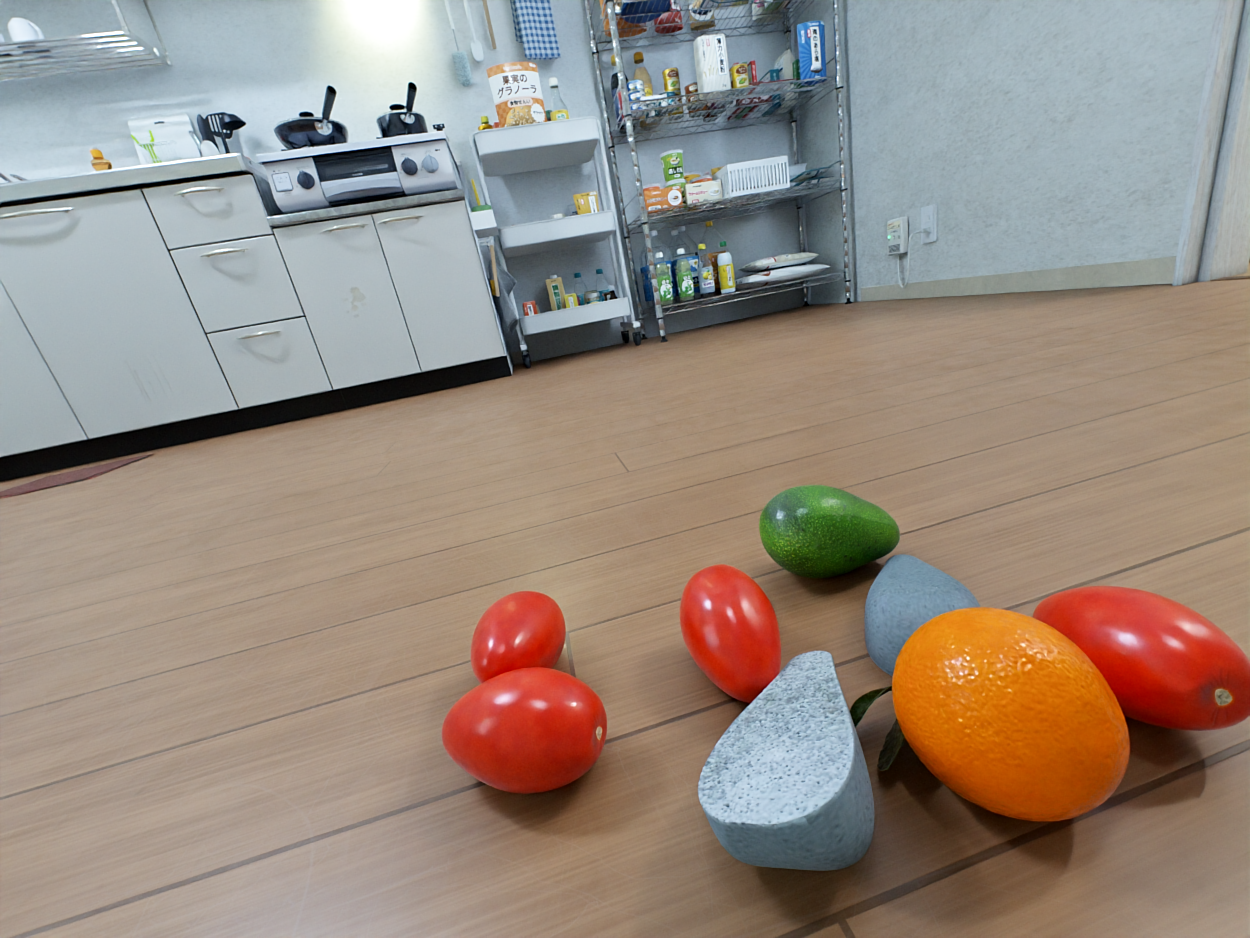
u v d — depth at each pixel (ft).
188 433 5.650
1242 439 1.277
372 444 3.456
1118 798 0.553
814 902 0.513
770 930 0.498
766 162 6.491
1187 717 0.541
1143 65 3.644
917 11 5.282
